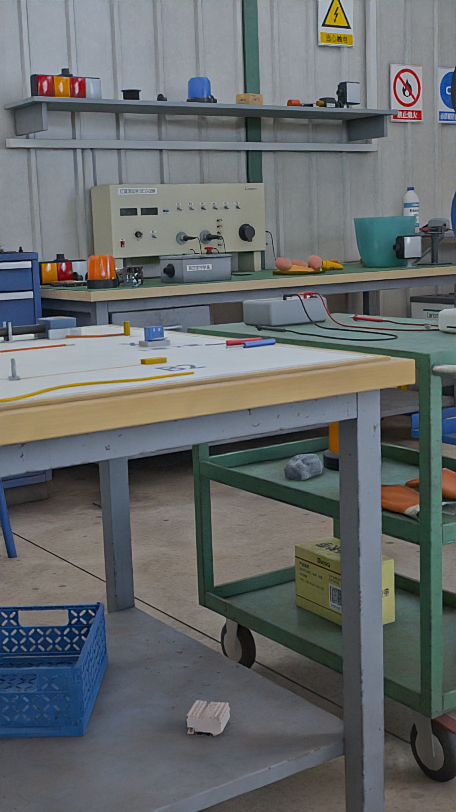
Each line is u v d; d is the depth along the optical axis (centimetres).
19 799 171.4
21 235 478.1
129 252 483.7
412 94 593.3
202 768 179.1
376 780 186.0
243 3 526.6
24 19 465.9
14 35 465.8
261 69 538.6
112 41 491.4
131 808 167.5
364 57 574.1
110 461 249.1
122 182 501.2
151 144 502.8
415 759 212.6
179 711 200.5
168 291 426.6
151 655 227.3
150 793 171.8
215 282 438.9
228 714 194.7
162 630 241.3
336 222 576.4
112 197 475.9
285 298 250.0
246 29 528.6
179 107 482.3
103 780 176.4
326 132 565.8
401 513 217.2
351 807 187.8
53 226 486.1
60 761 183.2
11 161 471.6
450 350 192.8
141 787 173.7
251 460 268.8
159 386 150.8
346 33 563.4
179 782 174.9
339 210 576.6
